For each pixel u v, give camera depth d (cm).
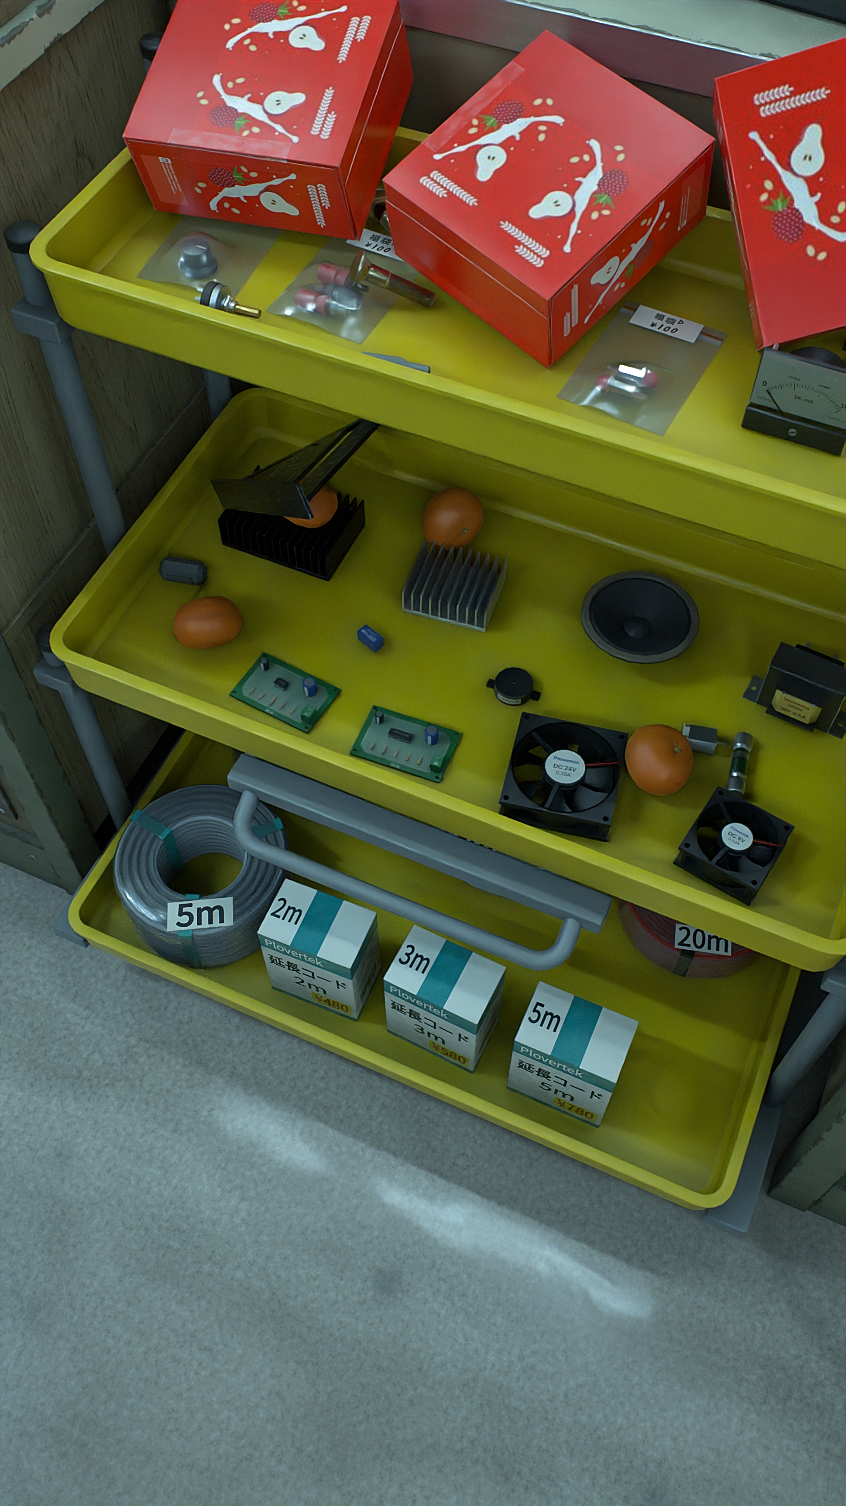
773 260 70.5
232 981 113.7
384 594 102.2
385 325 79.2
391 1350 107.5
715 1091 108.3
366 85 77.2
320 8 79.5
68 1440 103.7
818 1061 121.6
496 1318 108.9
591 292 74.1
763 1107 108.7
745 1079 108.8
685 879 88.1
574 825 89.7
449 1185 115.0
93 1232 112.7
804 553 69.1
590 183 72.8
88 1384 106.0
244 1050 122.0
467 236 72.7
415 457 107.4
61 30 80.1
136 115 78.5
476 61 82.9
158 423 110.5
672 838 89.9
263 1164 116.0
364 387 73.1
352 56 78.0
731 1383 106.2
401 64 82.3
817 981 115.0
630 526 103.2
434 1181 115.2
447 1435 104.0
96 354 98.2
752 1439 103.9
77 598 96.7
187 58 79.5
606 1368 106.8
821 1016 92.5
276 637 99.7
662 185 72.2
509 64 76.1
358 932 103.3
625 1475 102.5
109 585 98.8
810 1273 111.0
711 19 77.5
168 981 125.9
